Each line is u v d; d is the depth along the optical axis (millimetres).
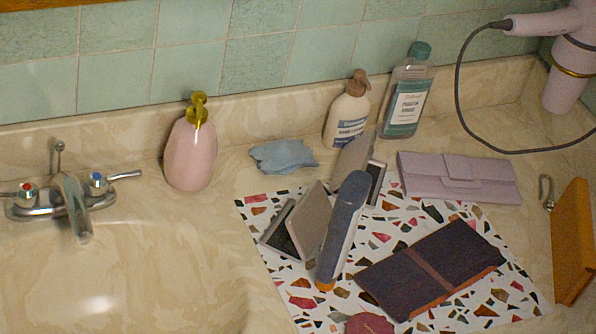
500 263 1482
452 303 1430
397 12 1573
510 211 1592
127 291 1509
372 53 1614
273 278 1422
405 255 1474
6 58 1367
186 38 1456
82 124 1475
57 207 1451
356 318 1366
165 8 1407
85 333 1477
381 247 1495
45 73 1408
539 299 1457
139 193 1516
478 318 1415
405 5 1569
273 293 1403
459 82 1715
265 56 1535
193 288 1491
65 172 1414
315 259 1460
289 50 1545
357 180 1304
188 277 1494
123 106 1500
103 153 1529
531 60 1746
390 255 1485
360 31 1571
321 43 1559
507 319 1421
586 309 1456
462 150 1690
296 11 1497
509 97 1792
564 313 1445
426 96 1639
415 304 1403
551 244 1547
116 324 1492
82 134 1488
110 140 1516
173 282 1503
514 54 1741
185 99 1536
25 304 1459
